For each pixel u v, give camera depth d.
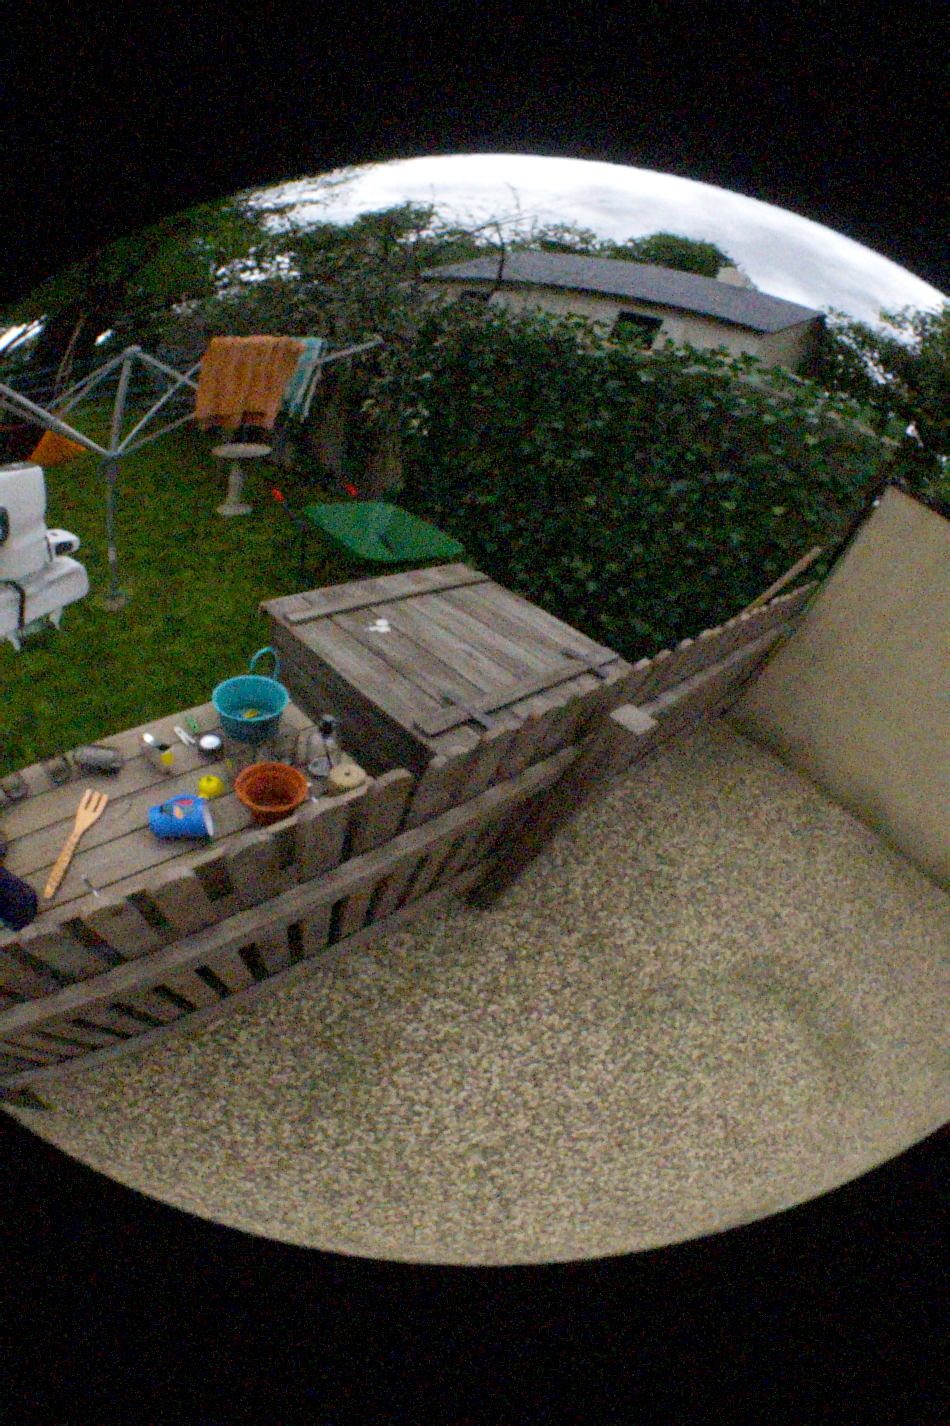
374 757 1.528
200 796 1.029
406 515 3.099
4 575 0.486
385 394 3.478
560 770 1.213
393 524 3.158
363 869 0.887
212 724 1.191
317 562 3.456
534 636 1.798
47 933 0.442
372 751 1.521
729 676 2.313
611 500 3.010
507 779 1.145
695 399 2.189
